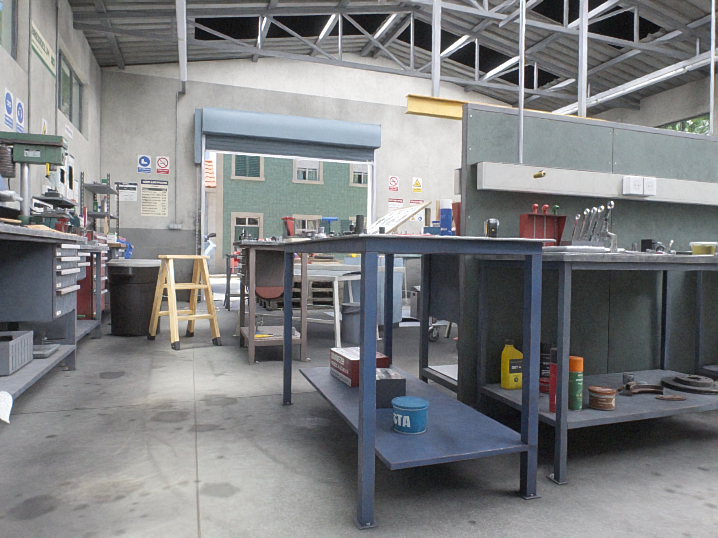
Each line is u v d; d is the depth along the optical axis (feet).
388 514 5.068
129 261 15.451
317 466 6.204
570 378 6.251
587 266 5.839
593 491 5.619
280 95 29.120
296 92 29.428
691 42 23.640
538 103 33.516
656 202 8.711
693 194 8.556
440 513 5.101
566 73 27.721
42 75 15.765
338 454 6.591
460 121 33.084
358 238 4.944
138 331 15.627
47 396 8.988
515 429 7.646
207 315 14.345
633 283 8.577
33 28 14.740
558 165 7.995
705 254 6.624
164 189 27.156
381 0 17.051
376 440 5.508
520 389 7.233
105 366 11.450
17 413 8.008
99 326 15.136
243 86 28.415
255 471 6.031
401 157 31.742
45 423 7.570
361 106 30.780
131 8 20.729
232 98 28.230
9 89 12.905
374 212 30.857
